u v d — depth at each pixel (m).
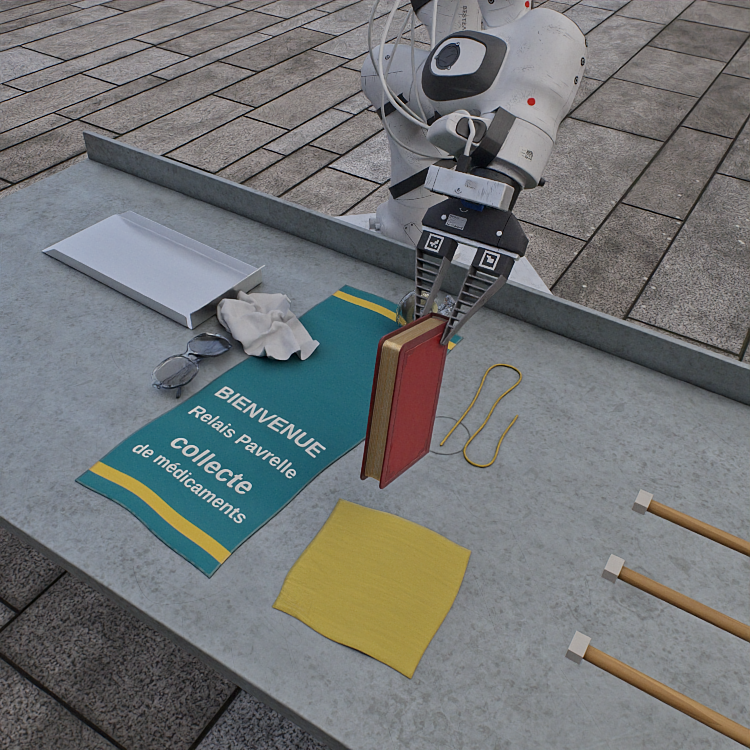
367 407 1.071
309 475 0.971
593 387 1.123
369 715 0.743
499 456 1.011
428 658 0.791
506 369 1.147
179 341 1.167
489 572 0.873
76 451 0.989
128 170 1.572
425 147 1.291
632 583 0.623
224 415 1.048
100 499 0.931
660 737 0.738
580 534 0.919
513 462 1.004
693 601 0.606
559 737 0.734
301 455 0.997
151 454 0.989
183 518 0.913
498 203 0.746
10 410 1.041
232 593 0.840
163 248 1.361
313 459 0.992
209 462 0.982
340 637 0.803
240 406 1.063
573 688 0.772
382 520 0.921
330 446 1.011
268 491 0.949
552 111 0.792
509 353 1.176
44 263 1.313
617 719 0.750
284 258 1.354
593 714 0.753
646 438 1.047
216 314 1.202
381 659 0.787
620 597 0.855
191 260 1.335
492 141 0.775
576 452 1.022
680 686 0.778
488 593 0.852
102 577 0.849
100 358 1.130
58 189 1.512
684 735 0.741
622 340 1.162
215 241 1.388
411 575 0.865
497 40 0.808
